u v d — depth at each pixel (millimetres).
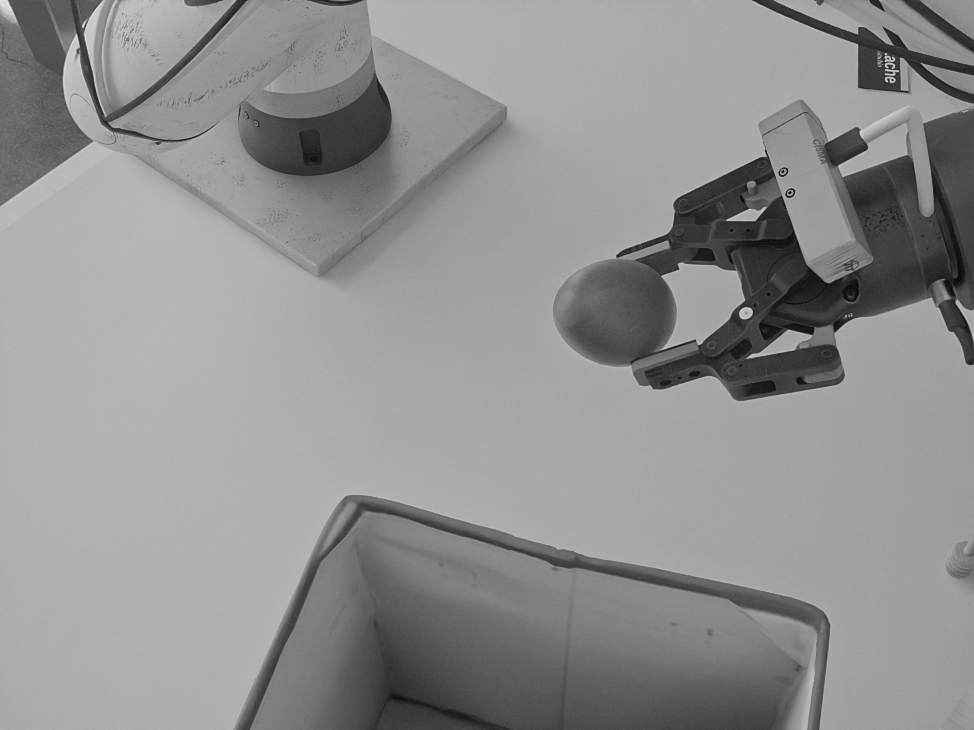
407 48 1317
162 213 1179
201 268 1134
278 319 1094
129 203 1189
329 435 1016
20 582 943
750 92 1256
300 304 1104
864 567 927
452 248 1139
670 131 1225
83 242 1159
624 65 1288
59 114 2464
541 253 1131
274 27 766
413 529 657
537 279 1112
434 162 1183
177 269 1134
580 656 715
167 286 1122
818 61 1282
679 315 1081
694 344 630
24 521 976
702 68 1281
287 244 1124
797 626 611
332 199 1158
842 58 1283
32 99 2495
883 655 884
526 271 1118
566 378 1044
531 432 1011
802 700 619
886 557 931
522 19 1341
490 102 1233
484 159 1209
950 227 585
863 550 936
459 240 1145
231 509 976
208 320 1096
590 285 621
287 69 1083
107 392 1051
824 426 1005
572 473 986
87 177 1213
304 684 657
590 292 619
